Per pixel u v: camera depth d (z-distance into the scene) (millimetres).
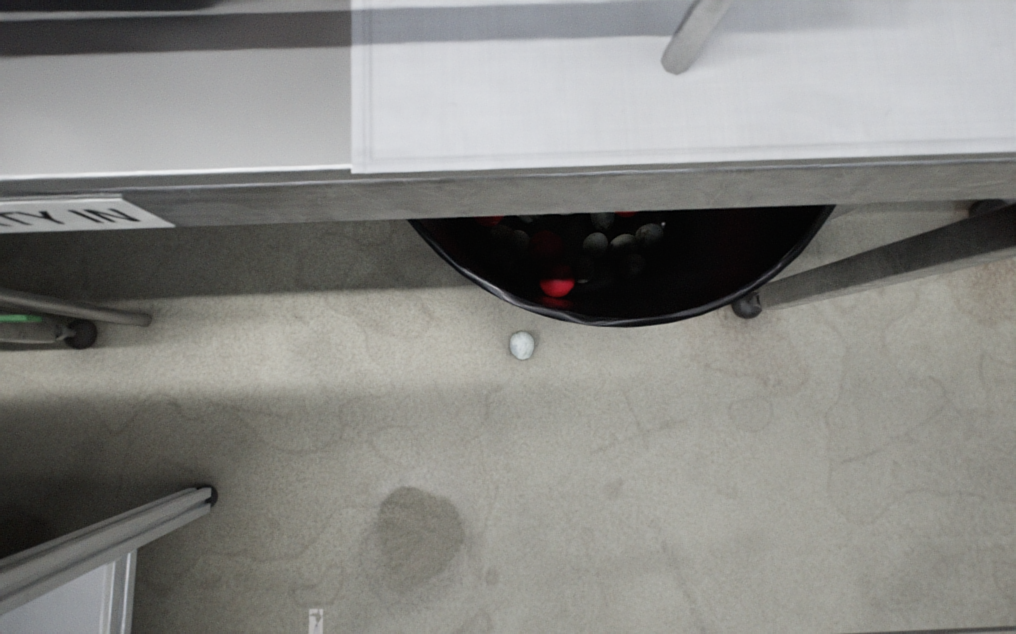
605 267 814
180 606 753
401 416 794
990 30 184
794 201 229
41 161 175
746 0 185
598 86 180
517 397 799
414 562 764
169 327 810
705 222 713
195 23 183
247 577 759
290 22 183
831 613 759
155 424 789
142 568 760
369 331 812
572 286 766
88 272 822
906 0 186
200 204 204
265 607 754
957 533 776
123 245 828
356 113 178
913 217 846
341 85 180
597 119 178
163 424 789
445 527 772
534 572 764
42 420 789
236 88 180
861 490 784
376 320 814
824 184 209
